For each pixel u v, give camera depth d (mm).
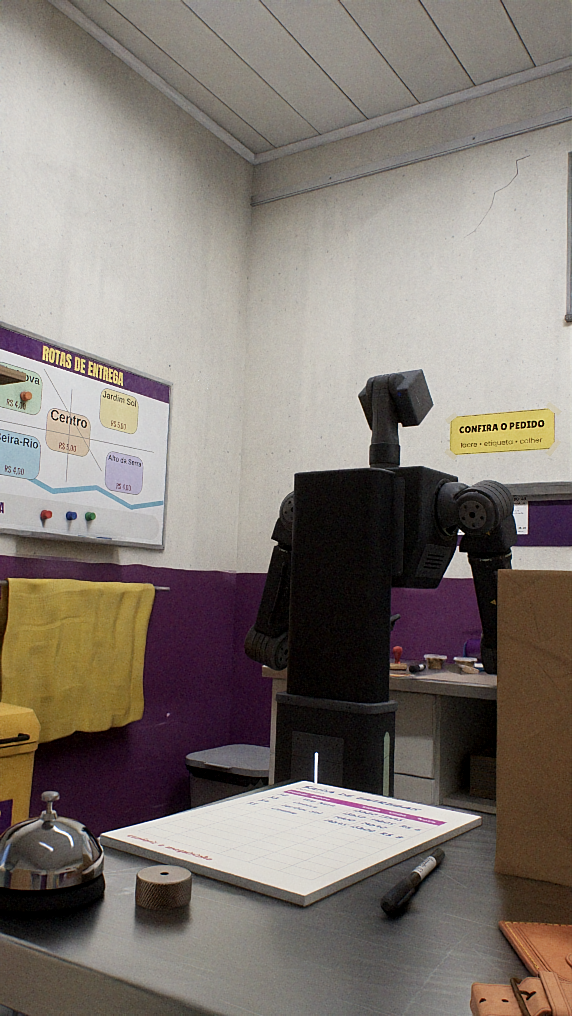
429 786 2058
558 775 671
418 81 2855
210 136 3152
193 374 3027
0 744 1697
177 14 2577
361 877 645
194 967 488
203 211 3103
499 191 2805
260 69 2820
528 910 600
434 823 789
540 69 2745
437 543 1662
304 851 686
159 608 2839
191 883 590
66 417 2498
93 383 2594
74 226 2565
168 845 689
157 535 2822
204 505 3059
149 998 458
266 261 3297
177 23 2617
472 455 2752
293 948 518
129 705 2585
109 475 2641
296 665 1603
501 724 693
